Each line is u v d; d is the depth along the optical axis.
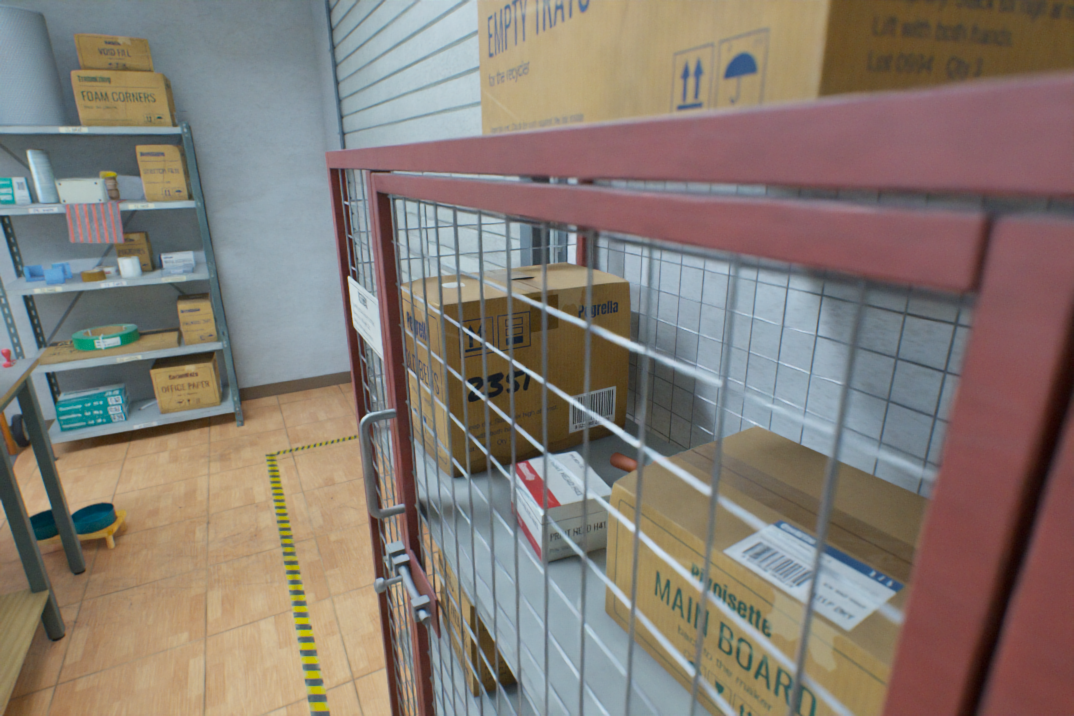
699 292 0.921
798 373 0.778
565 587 0.658
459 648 1.092
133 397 3.578
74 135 3.084
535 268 1.046
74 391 3.289
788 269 0.200
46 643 1.929
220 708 1.691
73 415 3.157
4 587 2.188
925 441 0.643
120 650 1.897
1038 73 0.288
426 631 0.858
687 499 0.534
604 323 0.939
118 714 1.677
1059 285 0.125
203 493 2.793
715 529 0.491
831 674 0.393
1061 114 0.120
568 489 0.712
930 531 0.157
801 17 0.245
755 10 0.267
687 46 0.314
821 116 0.167
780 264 0.776
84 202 2.928
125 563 2.311
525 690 0.510
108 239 2.945
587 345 0.319
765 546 0.468
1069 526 0.130
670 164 0.225
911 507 0.517
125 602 2.105
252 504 2.697
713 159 0.205
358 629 1.969
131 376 3.542
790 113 0.175
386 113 2.165
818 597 0.413
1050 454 0.137
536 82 0.497
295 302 3.851
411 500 0.785
